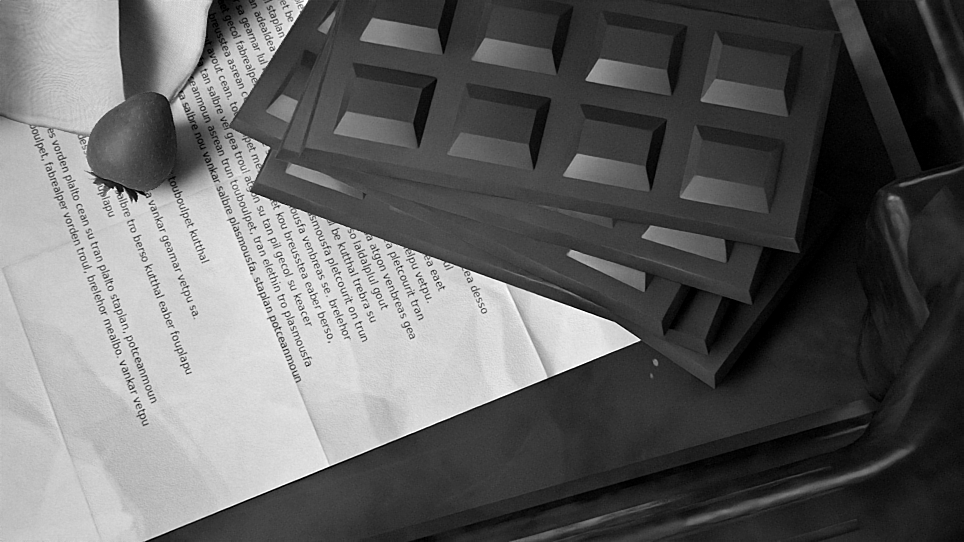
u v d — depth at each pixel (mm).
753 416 589
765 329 598
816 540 445
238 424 594
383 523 583
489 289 605
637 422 590
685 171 567
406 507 584
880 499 448
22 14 620
